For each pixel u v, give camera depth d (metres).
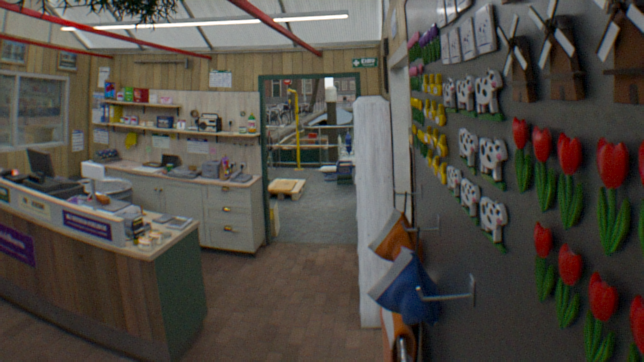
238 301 2.100
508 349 0.206
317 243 3.336
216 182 3.109
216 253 2.950
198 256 1.886
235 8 3.464
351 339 1.663
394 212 0.801
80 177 3.361
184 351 1.394
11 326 1.133
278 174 6.627
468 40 0.397
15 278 1.380
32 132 3.234
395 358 0.733
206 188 3.114
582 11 0.173
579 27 0.176
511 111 0.281
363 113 2.239
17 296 1.337
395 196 1.979
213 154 3.595
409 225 0.794
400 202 1.962
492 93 0.314
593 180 0.150
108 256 1.430
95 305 1.332
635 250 0.103
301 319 1.908
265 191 3.454
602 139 0.140
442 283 0.512
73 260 1.424
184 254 1.731
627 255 0.108
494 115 0.310
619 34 0.129
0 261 1.418
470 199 0.365
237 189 3.092
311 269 2.729
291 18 3.057
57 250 1.444
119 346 1.244
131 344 1.251
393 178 2.178
